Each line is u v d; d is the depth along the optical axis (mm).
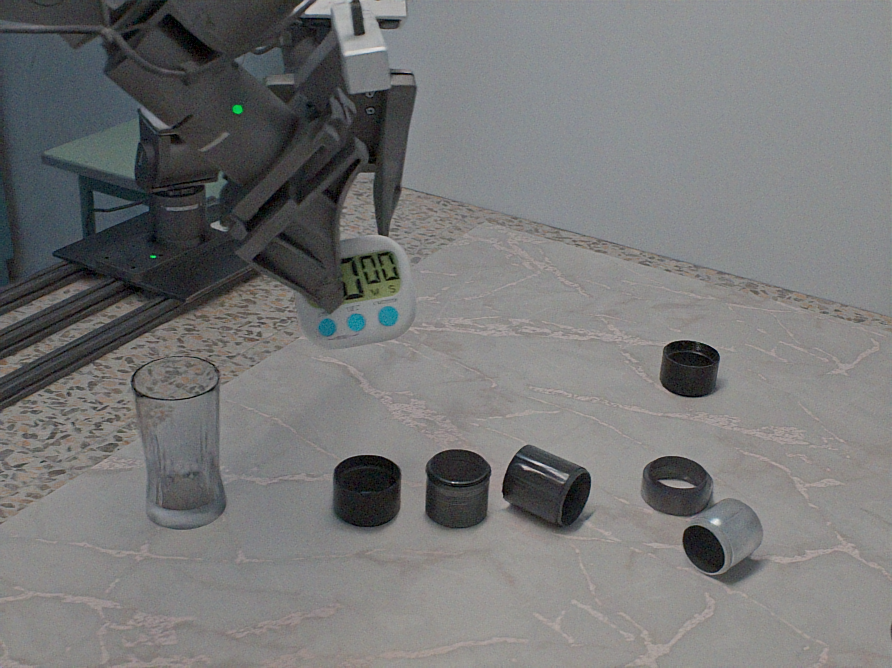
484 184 1513
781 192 1308
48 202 3131
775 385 1155
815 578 900
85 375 1123
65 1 648
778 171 1301
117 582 865
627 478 1007
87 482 972
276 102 715
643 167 1385
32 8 659
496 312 1269
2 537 905
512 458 944
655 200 1394
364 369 1151
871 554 928
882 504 988
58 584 861
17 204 3201
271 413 1075
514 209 1504
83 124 2942
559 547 921
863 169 1251
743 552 888
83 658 797
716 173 1340
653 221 1406
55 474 981
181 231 1291
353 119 846
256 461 1007
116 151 2110
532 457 941
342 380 1131
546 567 899
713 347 1219
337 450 1027
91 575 871
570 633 836
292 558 897
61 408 1071
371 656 809
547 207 1476
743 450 1051
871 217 1266
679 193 1374
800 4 1219
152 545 904
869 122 1228
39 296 1257
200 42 683
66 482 972
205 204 1306
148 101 685
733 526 885
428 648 818
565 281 1343
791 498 990
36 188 3133
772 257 1344
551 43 1385
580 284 1338
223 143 701
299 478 988
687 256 1400
